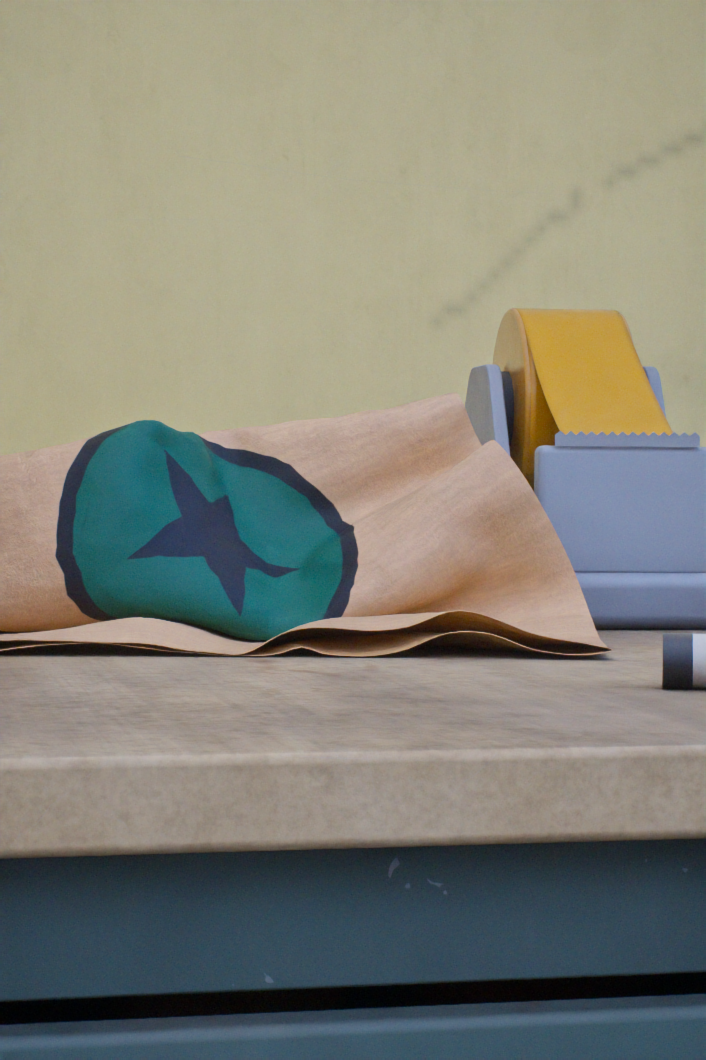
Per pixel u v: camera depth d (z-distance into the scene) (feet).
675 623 2.868
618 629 2.875
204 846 1.635
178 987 1.698
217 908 1.703
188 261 3.612
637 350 3.776
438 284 3.701
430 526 2.606
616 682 2.186
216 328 3.625
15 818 1.604
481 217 3.713
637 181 3.769
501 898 1.750
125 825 1.621
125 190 3.588
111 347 3.590
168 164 3.601
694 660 2.104
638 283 3.774
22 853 1.607
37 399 3.567
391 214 3.681
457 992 2.924
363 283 3.674
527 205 3.729
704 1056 1.747
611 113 3.756
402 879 1.733
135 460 2.593
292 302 3.650
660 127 3.775
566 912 1.762
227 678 2.192
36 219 3.560
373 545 2.614
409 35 3.679
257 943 1.710
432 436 2.720
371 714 1.892
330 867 1.721
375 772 1.659
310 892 1.718
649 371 3.204
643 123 3.768
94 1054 1.647
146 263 3.598
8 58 3.544
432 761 1.668
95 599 2.561
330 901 1.722
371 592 2.583
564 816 1.691
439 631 2.522
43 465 2.606
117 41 3.579
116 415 3.594
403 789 1.664
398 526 2.617
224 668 2.297
